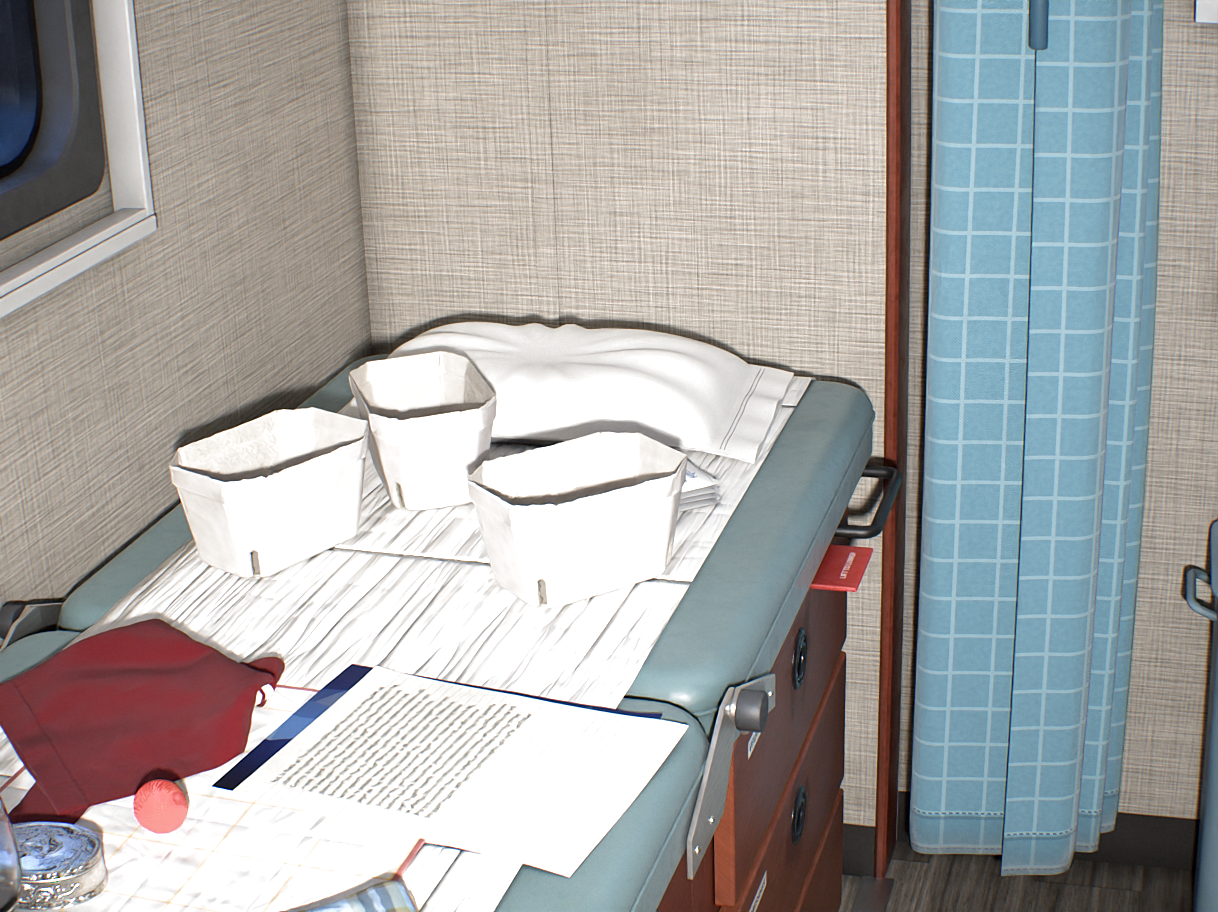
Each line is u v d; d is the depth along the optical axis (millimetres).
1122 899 2628
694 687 1622
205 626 1730
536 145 2465
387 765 1490
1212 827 2368
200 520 1809
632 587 1775
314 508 1827
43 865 1314
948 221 2178
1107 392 2199
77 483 1939
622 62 2396
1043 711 2326
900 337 2444
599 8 2379
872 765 2650
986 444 2264
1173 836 2672
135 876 1354
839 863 2397
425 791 1453
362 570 1828
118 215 1928
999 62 2107
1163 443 2478
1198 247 2376
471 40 2440
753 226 2425
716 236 2443
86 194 1898
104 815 1431
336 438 1913
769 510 1934
